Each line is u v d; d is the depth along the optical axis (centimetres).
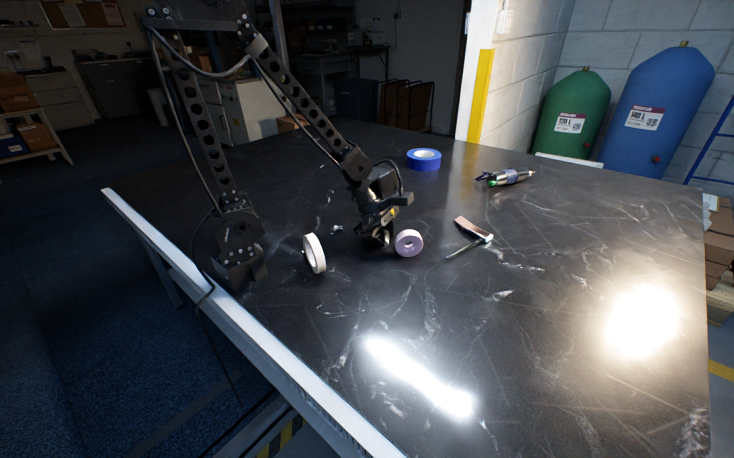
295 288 70.9
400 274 73.9
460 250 79.1
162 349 141.7
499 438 44.3
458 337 58.7
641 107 190.8
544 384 50.7
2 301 170.0
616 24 210.5
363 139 161.8
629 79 197.0
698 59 174.8
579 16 220.6
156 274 185.5
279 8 285.0
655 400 48.2
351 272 75.0
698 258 75.9
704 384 50.0
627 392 49.3
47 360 138.5
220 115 331.3
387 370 53.5
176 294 157.1
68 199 272.9
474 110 160.0
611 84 225.4
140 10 522.8
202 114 54.0
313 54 395.1
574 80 212.3
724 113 182.0
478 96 155.7
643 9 199.8
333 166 131.8
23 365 136.7
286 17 485.1
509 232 87.4
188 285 143.3
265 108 324.2
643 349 55.6
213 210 66.8
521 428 45.4
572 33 227.0
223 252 65.5
